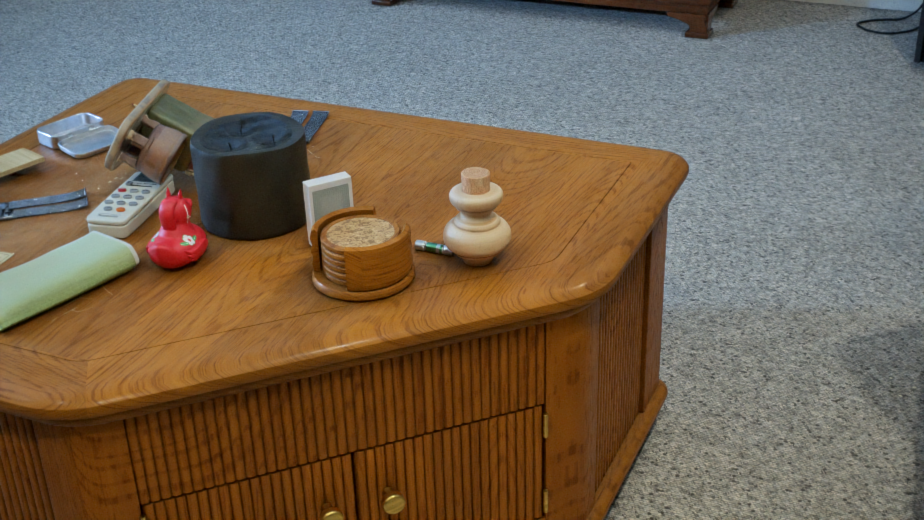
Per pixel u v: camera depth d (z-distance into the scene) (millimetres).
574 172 1801
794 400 2091
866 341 2247
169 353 1398
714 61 3597
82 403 1329
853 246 2570
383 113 2029
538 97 3381
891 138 3062
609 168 1810
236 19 4095
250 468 1473
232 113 2049
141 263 1591
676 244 2600
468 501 1623
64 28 4062
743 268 2501
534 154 1863
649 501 1870
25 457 1433
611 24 3932
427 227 1658
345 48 3798
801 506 1850
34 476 1444
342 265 1481
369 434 1515
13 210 1736
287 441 1475
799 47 3684
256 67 3667
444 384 1524
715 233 2639
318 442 1493
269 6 4215
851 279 2448
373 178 1803
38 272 1508
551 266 1552
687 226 2672
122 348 1410
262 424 1453
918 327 2284
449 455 1577
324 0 4260
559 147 1884
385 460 1546
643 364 1913
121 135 1665
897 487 1882
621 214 1676
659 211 1707
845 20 3898
